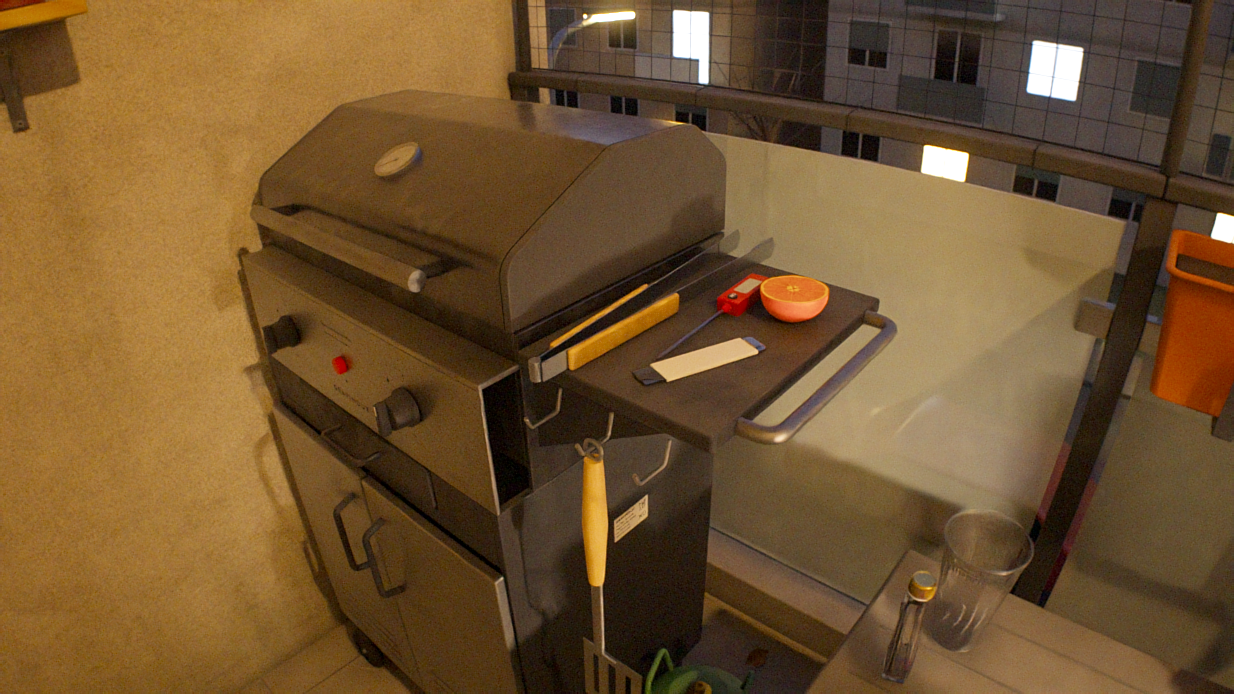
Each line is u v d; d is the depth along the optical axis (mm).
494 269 697
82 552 1007
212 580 1214
